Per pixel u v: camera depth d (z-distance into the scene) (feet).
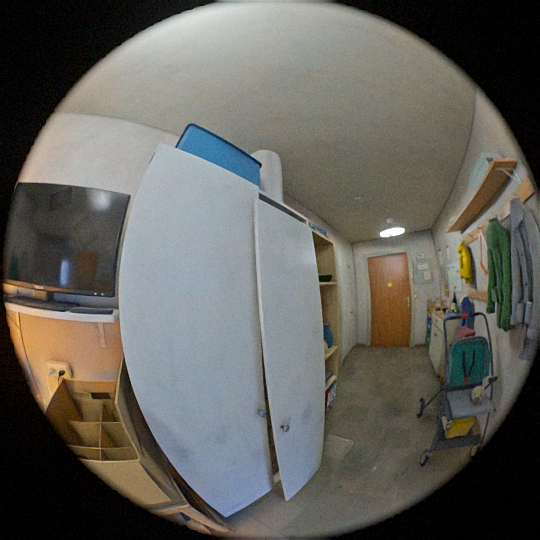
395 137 2.093
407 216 5.886
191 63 0.683
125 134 1.256
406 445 1.272
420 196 4.079
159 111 1.392
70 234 0.712
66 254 0.676
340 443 2.267
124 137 1.262
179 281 1.029
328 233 7.310
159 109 1.348
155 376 0.737
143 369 0.687
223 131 2.361
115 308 1.375
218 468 0.707
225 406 1.080
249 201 1.675
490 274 1.283
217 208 1.347
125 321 0.679
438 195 3.623
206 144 1.432
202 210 1.226
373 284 9.545
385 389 4.164
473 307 2.451
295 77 1.239
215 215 1.326
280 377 1.441
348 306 8.616
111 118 0.863
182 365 0.918
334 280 4.734
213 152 1.517
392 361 6.201
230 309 1.342
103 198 1.045
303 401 1.639
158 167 0.895
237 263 1.467
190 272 1.106
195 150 1.320
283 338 1.599
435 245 6.533
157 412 0.632
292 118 2.160
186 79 0.963
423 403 2.078
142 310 0.787
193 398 0.894
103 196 1.040
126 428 0.284
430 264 6.622
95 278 1.001
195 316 1.086
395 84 0.836
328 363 4.496
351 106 1.675
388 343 8.220
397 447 1.368
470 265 2.585
